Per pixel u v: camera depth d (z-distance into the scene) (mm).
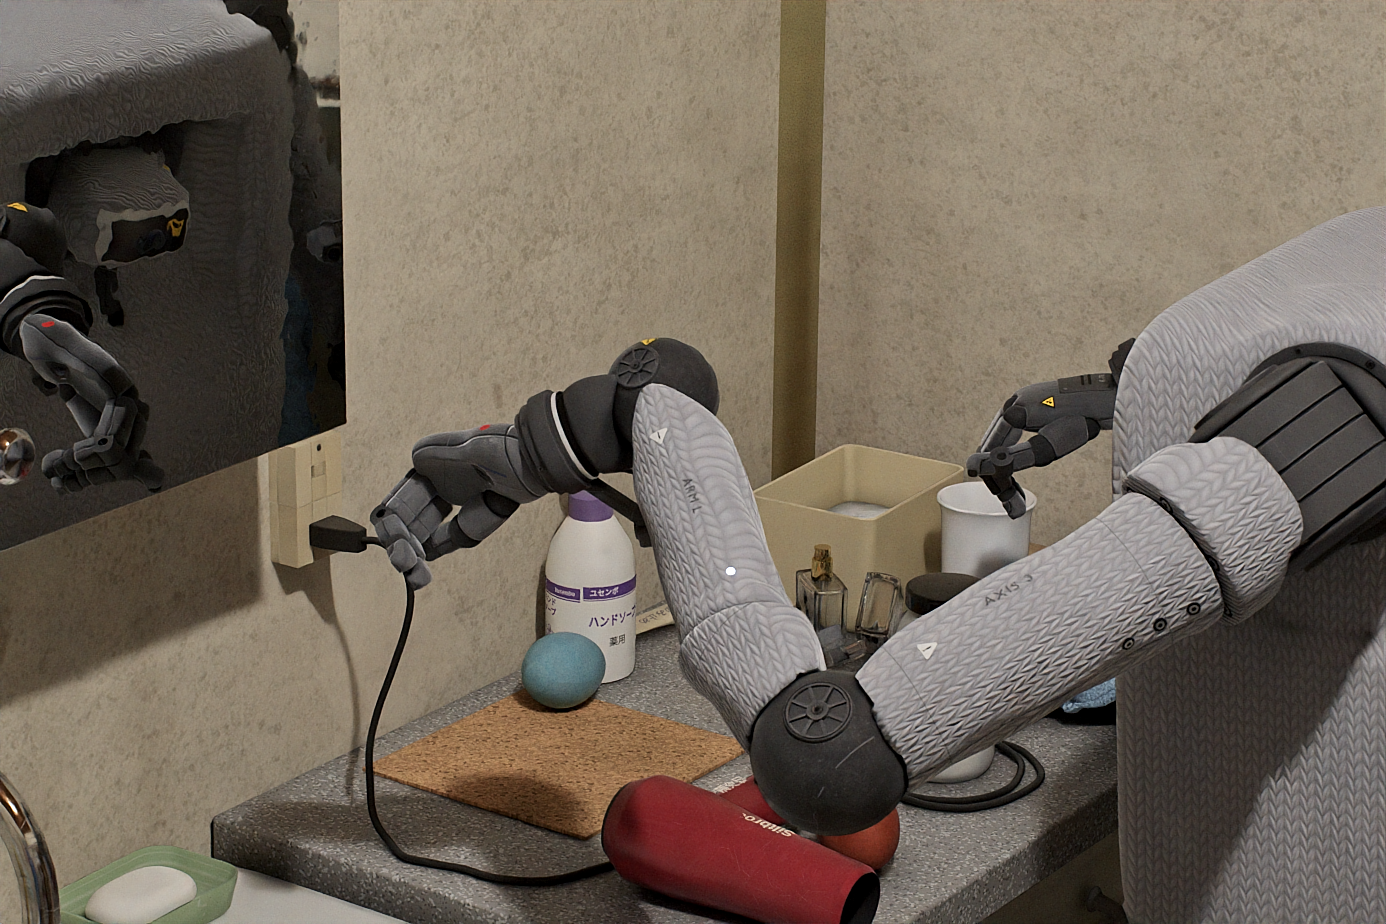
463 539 2235
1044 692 1980
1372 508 1998
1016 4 2944
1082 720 2770
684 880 2410
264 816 2578
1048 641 1971
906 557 2964
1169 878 2212
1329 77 2796
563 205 2796
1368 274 2196
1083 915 2737
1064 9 2919
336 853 2519
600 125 2816
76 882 2450
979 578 2648
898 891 2470
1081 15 2911
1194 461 1996
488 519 2220
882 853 2467
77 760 2454
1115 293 2958
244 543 2556
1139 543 1985
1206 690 2161
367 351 2630
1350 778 2124
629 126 2849
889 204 3067
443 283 2689
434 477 2229
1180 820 2196
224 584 2547
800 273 3103
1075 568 1983
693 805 2422
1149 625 1986
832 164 3092
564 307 2824
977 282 3035
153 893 2429
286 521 2564
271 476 2561
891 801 1976
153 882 2447
